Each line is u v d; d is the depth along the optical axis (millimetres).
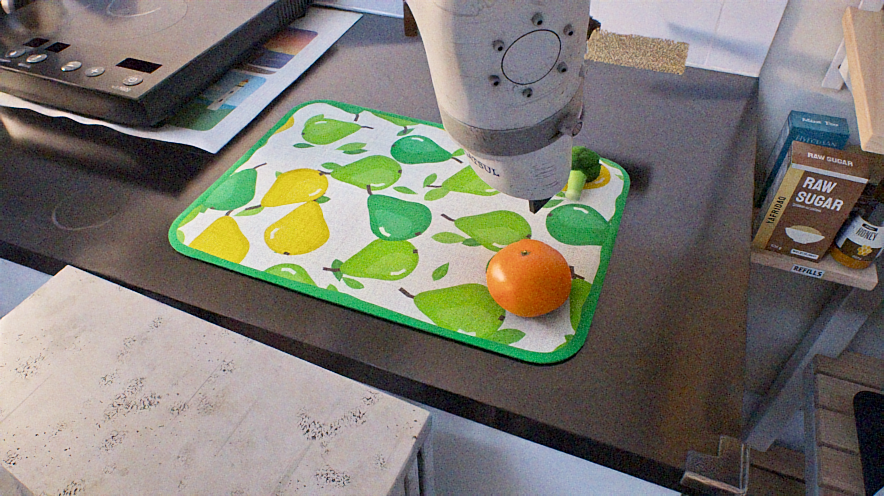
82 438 399
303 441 396
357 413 410
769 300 1044
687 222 601
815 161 715
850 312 932
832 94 789
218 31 753
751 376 1180
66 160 683
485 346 493
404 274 547
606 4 812
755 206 866
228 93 778
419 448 407
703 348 494
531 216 601
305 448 393
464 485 617
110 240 590
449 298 526
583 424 447
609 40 699
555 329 502
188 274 557
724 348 494
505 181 354
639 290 539
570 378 475
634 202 623
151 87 659
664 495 490
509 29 249
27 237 594
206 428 403
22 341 455
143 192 642
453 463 593
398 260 560
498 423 472
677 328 509
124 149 697
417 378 477
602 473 503
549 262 487
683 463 425
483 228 589
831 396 952
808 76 786
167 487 375
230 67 787
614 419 450
